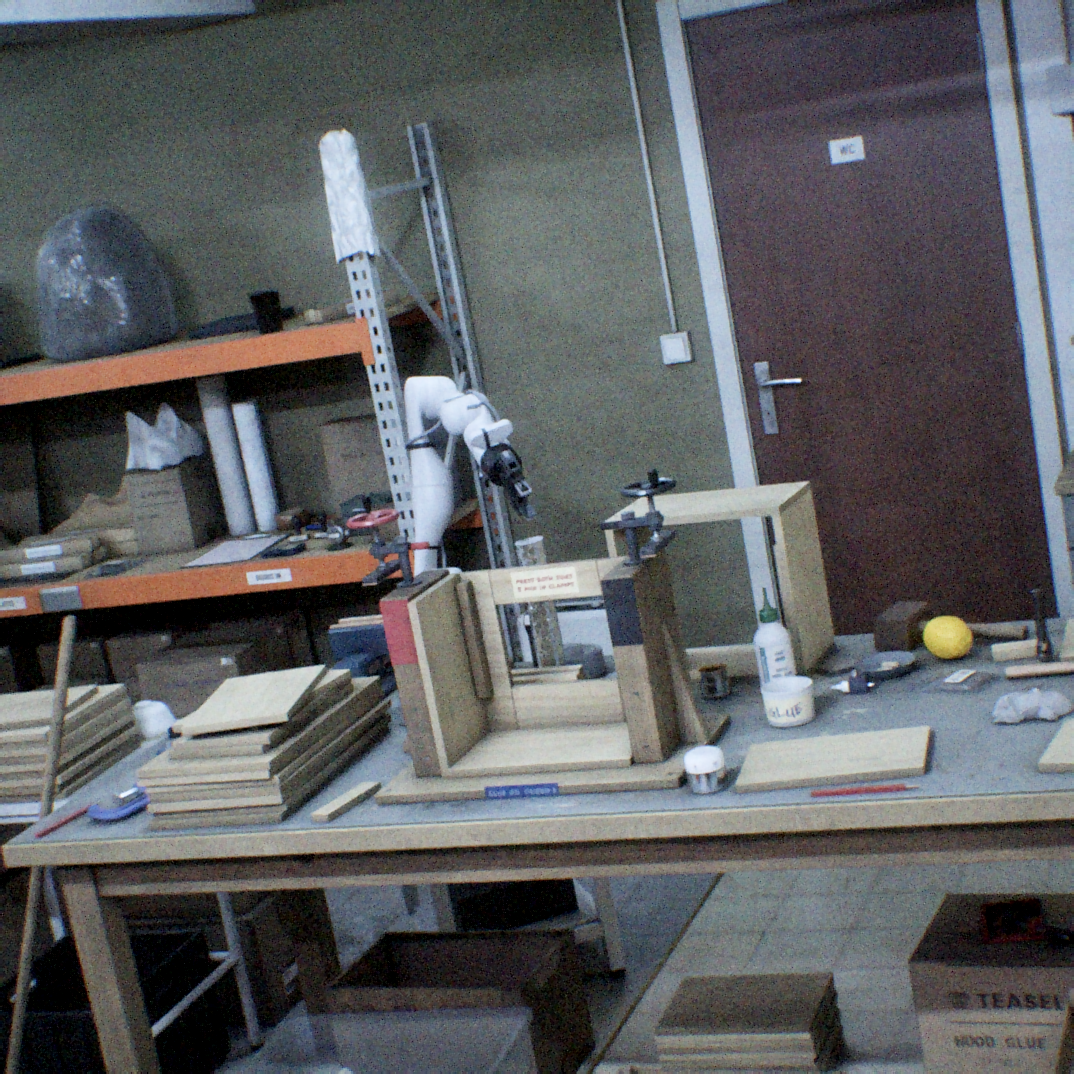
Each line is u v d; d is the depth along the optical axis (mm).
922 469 5695
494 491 6078
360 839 3363
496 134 5870
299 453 6357
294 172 6118
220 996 4688
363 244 5394
